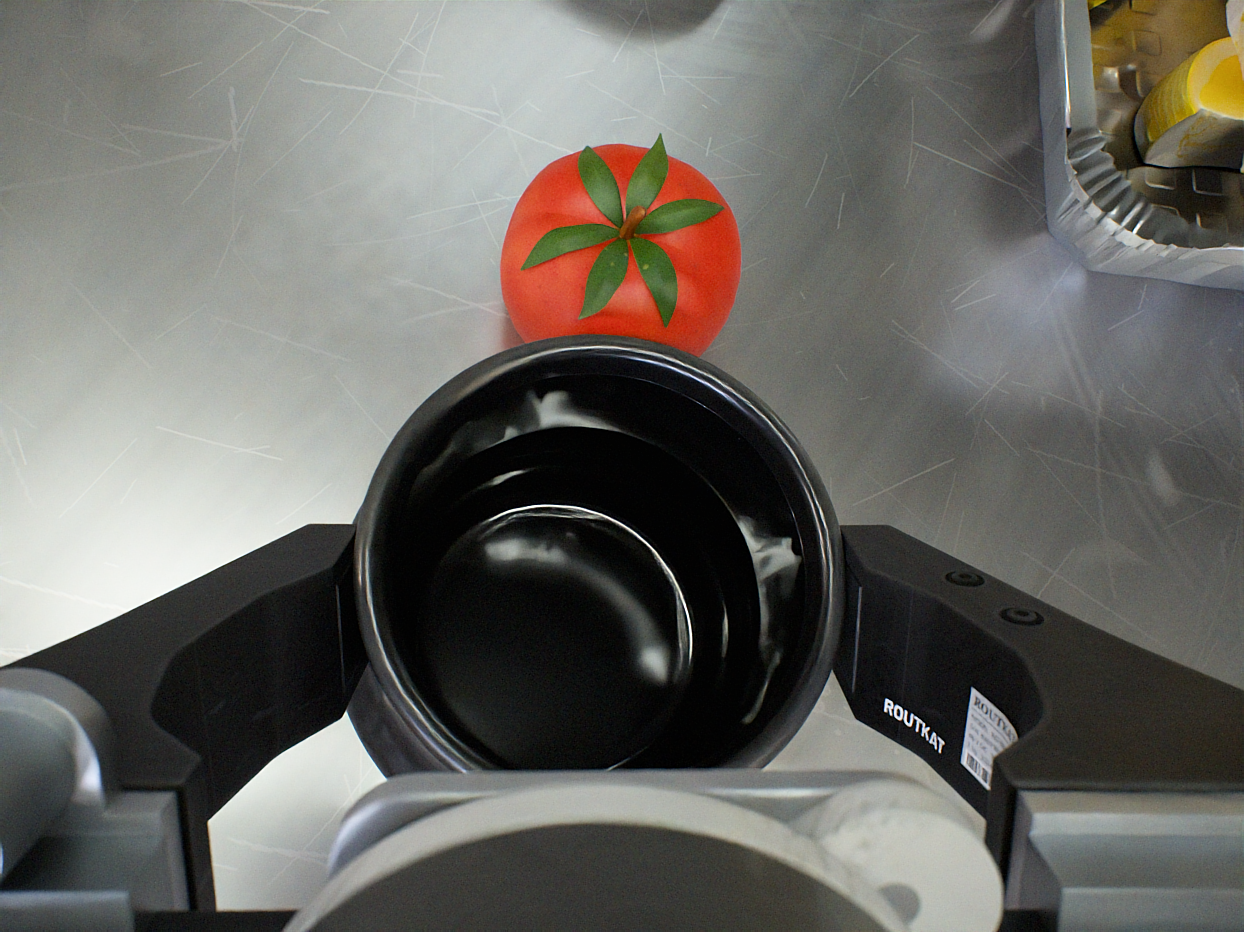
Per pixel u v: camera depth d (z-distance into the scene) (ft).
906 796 0.258
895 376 0.939
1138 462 0.950
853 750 0.833
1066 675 0.411
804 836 0.251
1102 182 0.878
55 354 0.832
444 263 0.906
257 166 0.907
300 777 0.766
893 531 0.574
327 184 0.912
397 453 0.541
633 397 0.621
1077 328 0.983
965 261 0.987
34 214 0.864
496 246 0.918
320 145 0.922
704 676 0.789
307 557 0.530
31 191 0.869
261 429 0.839
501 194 0.934
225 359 0.851
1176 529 0.935
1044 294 0.989
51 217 0.865
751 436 0.587
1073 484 0.933
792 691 0.537
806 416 0.914
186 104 0.914
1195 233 0.875
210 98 0.919
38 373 0.826
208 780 0.454
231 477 0.824
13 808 0.287
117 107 0.904
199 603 0.473
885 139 1.015
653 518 0.813
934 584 0.501
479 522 0.808
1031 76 1.064
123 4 0.934
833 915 0.226
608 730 0.777
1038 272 0.995
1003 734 0.441
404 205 0.917
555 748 0.768
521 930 0.201
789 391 0.919
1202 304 1.012
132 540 0.798
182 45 0.931
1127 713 0.383
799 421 0.912
